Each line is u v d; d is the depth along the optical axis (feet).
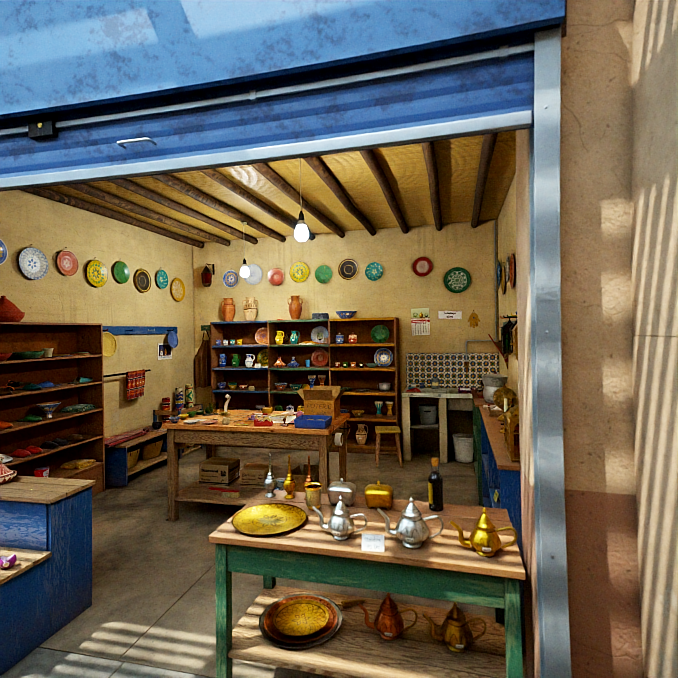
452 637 6.090
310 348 21.092
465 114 4.956
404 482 15.693
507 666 5.262
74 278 15.697
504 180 14.016
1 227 13.296
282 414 13.915
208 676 7.145
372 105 5.212
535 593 5.077
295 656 6.111
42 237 14.553
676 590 3.984
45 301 14.602
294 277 21.197
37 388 13.238
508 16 4.587
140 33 5.677
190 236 21.200
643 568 4.656
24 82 6.139
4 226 13.381
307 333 21.121
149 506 14.035
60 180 6.203
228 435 12.423
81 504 8.811
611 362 4.822
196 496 12.945
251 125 5.602
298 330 21.234
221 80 5.413
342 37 5.023
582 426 4.900
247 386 21.946
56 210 15.076
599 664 4.900
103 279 16.844
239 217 16.780
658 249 4.141
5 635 7.412
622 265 4.786
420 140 5.015
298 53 5.156
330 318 20.853
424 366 19.732
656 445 4.255
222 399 22.106
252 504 7.238
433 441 19.721
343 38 5.020
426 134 4.946
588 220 4.861
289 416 13.546
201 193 14.321
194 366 22.665
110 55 5.794
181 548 11.264
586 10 4.853
